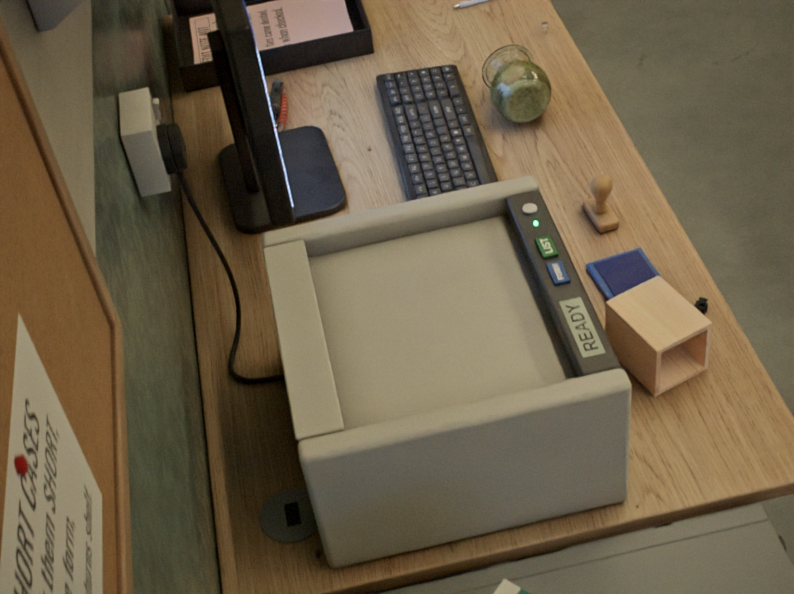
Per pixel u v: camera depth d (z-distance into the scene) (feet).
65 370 2.427
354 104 6.376
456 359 4.206
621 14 11.098
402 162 5.859
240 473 4.669
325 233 4.640
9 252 2.188
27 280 2.276
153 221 4.732
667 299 4.704
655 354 4.538
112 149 4.061
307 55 6.633
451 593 4.214
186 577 3.636
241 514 4.527
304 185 5.851
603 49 10.721
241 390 4.985
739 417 4.576
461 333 4.294
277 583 4.288
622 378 3.924
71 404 2.414
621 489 4.277
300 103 6.442
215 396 4.978
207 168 6.122
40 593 1.901
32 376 2.148
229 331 5.246
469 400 4.064
